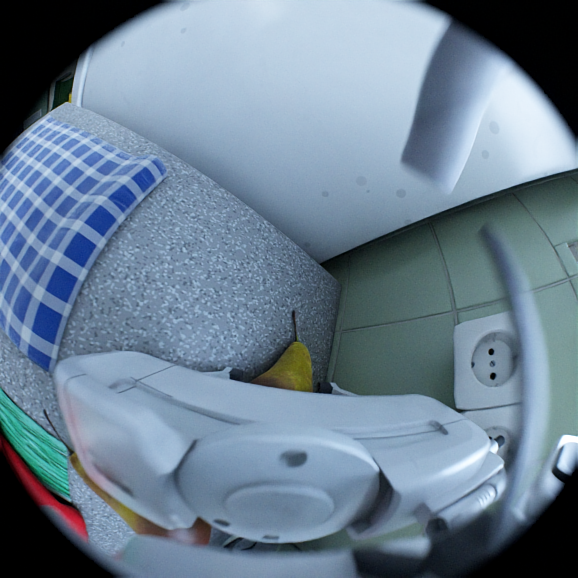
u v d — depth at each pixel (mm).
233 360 159
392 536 57
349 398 90
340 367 225
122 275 107
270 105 114
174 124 128
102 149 78
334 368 234
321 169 172
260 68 76
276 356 190
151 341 116
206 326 150
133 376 59
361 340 222
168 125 128
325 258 299
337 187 187
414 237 226
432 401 83
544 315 57
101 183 84
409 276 209
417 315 178
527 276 81
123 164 98
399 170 143
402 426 61
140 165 102
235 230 188
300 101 107
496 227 122
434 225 204
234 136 149
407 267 217
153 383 61
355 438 56
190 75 72
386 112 95
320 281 264
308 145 149
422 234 216
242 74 81
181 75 69
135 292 114
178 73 65
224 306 165
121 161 97
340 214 219
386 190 170
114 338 96
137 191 107
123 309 105
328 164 164
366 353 207
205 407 58
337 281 293
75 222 65
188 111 115
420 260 204
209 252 164
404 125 100
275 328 197
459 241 164
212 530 79
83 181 71
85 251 76
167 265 136
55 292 55
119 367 59
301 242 281
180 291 140
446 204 150
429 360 145
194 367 135
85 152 63
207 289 157
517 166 57
